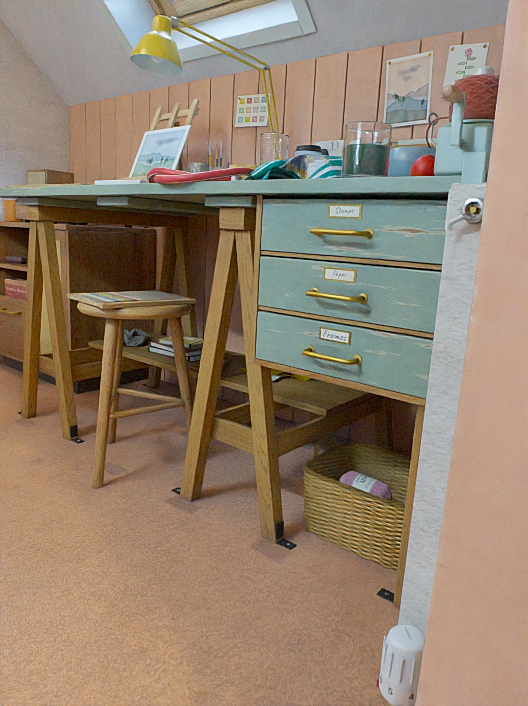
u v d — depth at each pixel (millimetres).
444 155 803
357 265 951
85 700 778
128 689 802
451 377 554
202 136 2108
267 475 1195
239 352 2138
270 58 1834
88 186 1376
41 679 810
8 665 832
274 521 1204
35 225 1682
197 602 1004
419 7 1453
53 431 1794
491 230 358
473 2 1376
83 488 1417
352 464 1424
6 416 1906
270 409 1191
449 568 410
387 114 1614
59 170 2676
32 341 1806
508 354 362
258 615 978
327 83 1731
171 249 2140
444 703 428
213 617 967
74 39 2223
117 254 2215
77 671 829
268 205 1057
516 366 360
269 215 1059
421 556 603
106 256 2176
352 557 1174
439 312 553
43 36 2300
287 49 1771
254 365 1176
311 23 1640
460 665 414
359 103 1671
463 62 1459
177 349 1530
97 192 1355
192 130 2138
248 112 1947
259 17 1812
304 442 1325
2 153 2447
